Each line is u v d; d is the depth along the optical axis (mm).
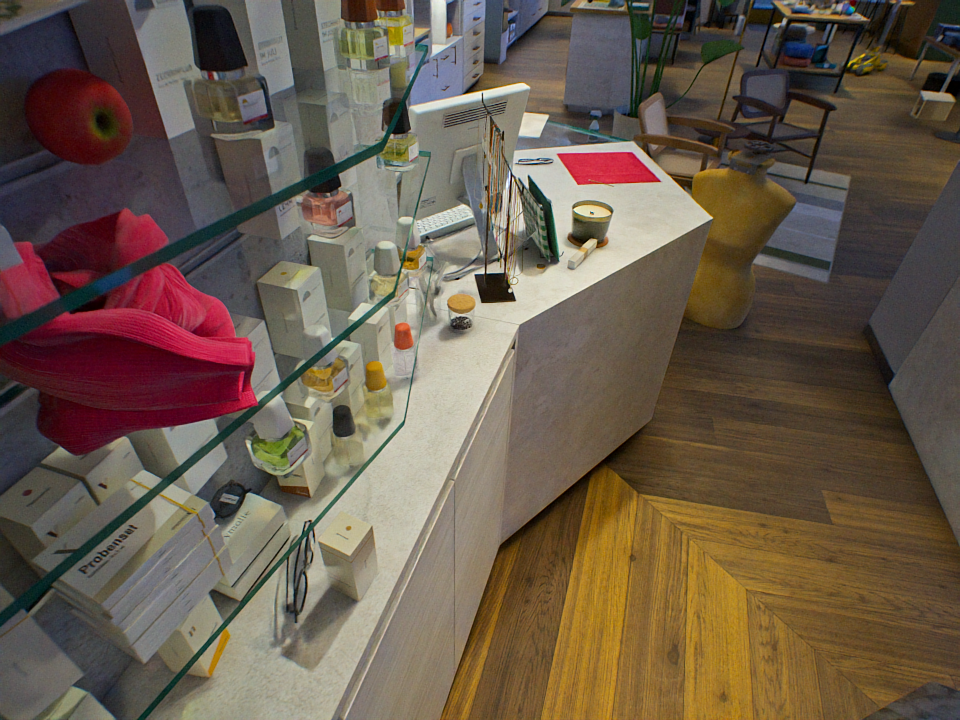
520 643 1685
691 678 1623
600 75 5637
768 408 2503
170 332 388
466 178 1424
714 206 2666
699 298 2924
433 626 1122
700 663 1655
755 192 2538
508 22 7978
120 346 383
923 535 2016
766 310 3108
